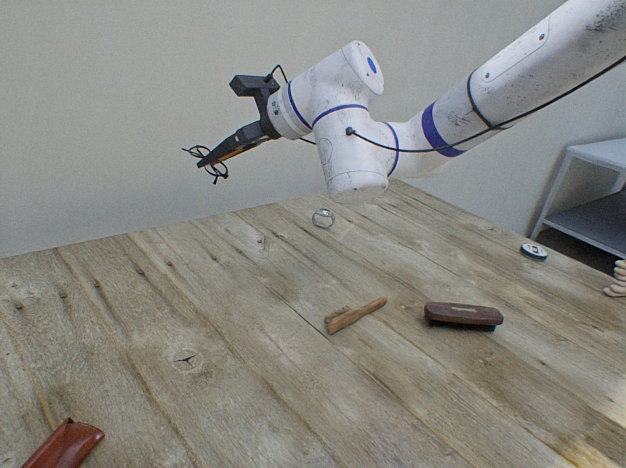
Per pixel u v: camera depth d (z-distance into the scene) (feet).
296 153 5.000
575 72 1.734
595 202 12.309
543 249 4.359
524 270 4.045
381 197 5.113
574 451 2.320
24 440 1.915
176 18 3.540
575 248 11.200
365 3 4.685
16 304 2.638
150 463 1.907
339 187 2.289
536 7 6.832
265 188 4.936
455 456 2.176
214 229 3.821
